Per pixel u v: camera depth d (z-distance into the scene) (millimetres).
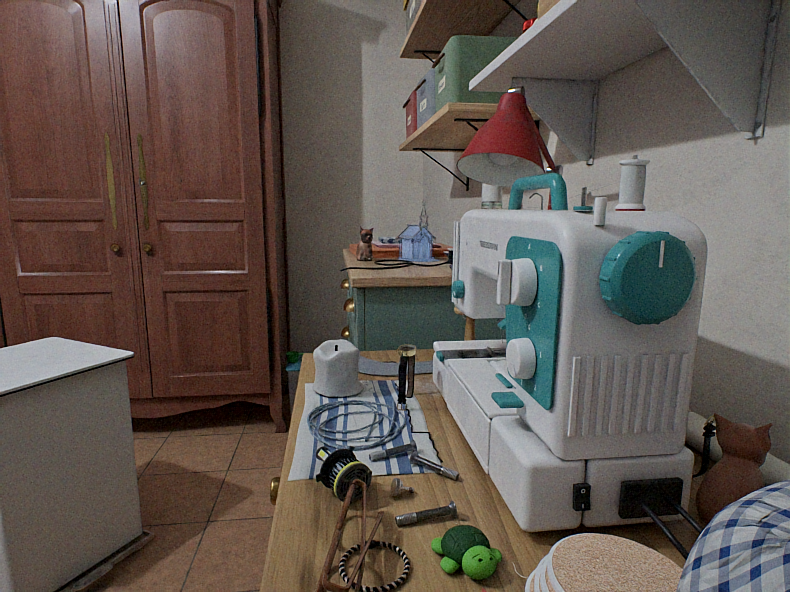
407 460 572
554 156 1138
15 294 2029
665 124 761
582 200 421
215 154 2030
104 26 1895
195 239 2081
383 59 2600
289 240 2709
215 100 1993
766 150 586
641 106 819
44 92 1912
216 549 1521
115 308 2089
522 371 443
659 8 557
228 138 2025
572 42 733
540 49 766
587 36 707
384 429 652
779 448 576
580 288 394
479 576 382
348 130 2643
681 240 401
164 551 1512
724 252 652
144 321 2110
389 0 2552
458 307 727
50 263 2027
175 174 2025
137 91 1950
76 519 1328
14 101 1905
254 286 2145
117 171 1994
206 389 2201
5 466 1162
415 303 1189
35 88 1906
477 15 1414
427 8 1366
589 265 392
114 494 1423
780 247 570
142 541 1491
